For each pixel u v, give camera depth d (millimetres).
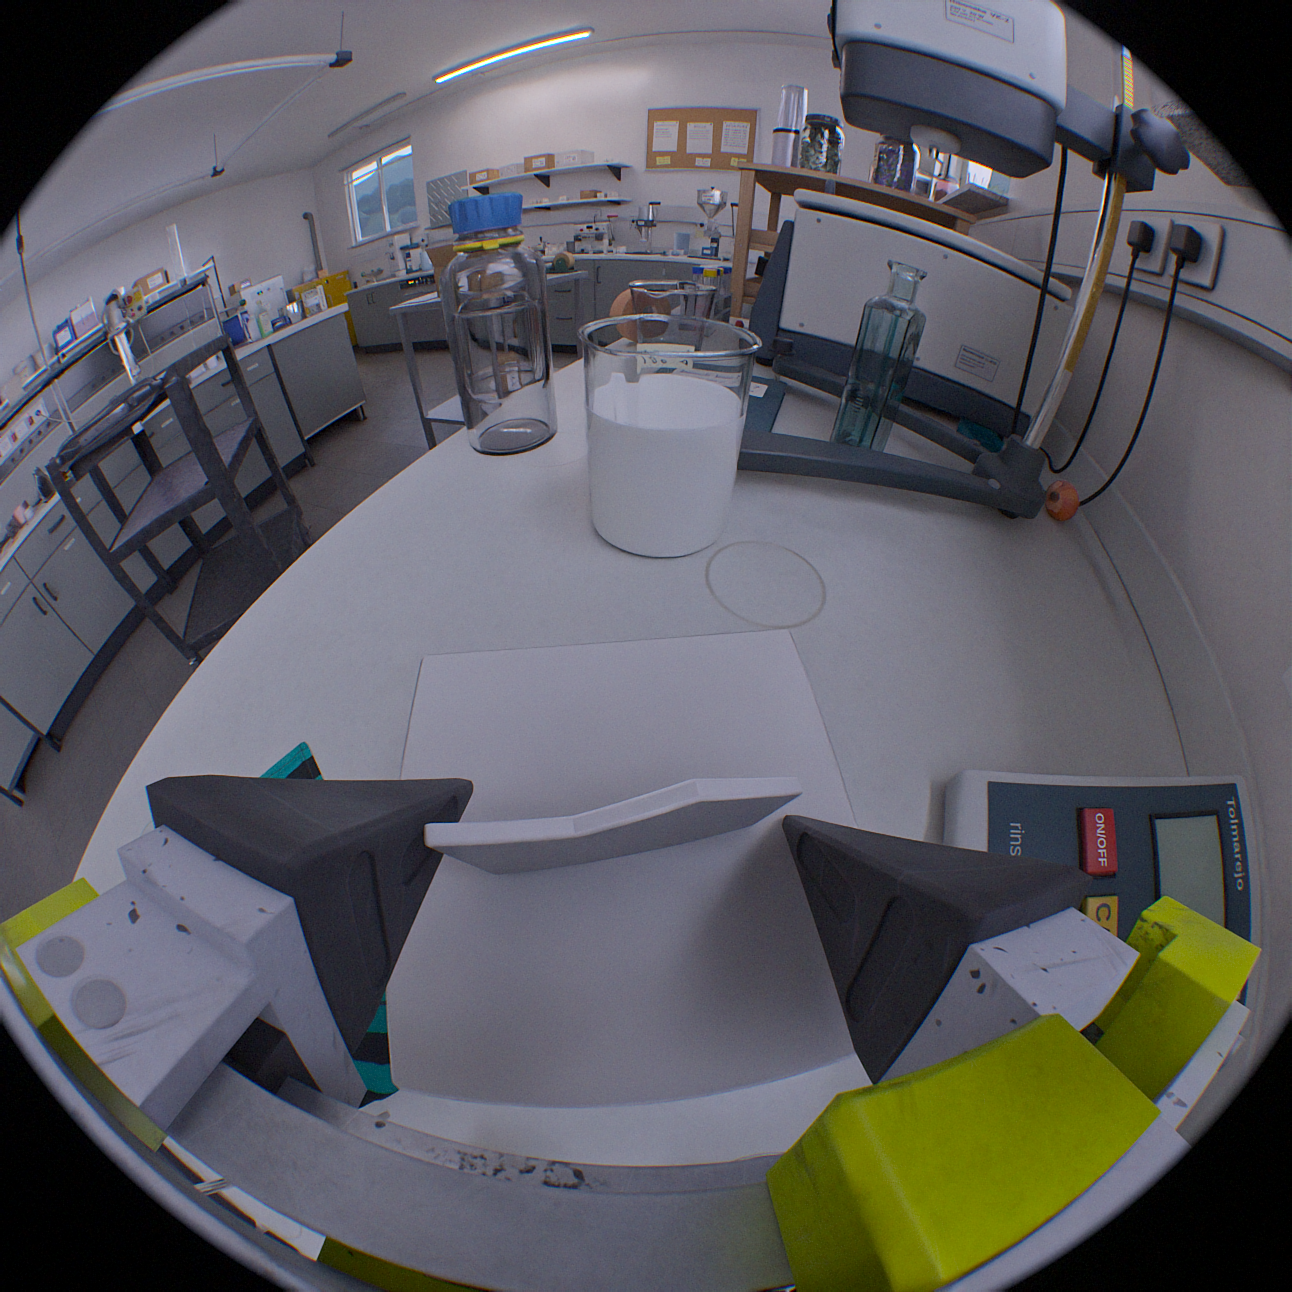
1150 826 93
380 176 2642
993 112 77
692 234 2706
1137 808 101
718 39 1136
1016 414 309
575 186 2578
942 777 173
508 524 281
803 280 414
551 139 2213
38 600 636
